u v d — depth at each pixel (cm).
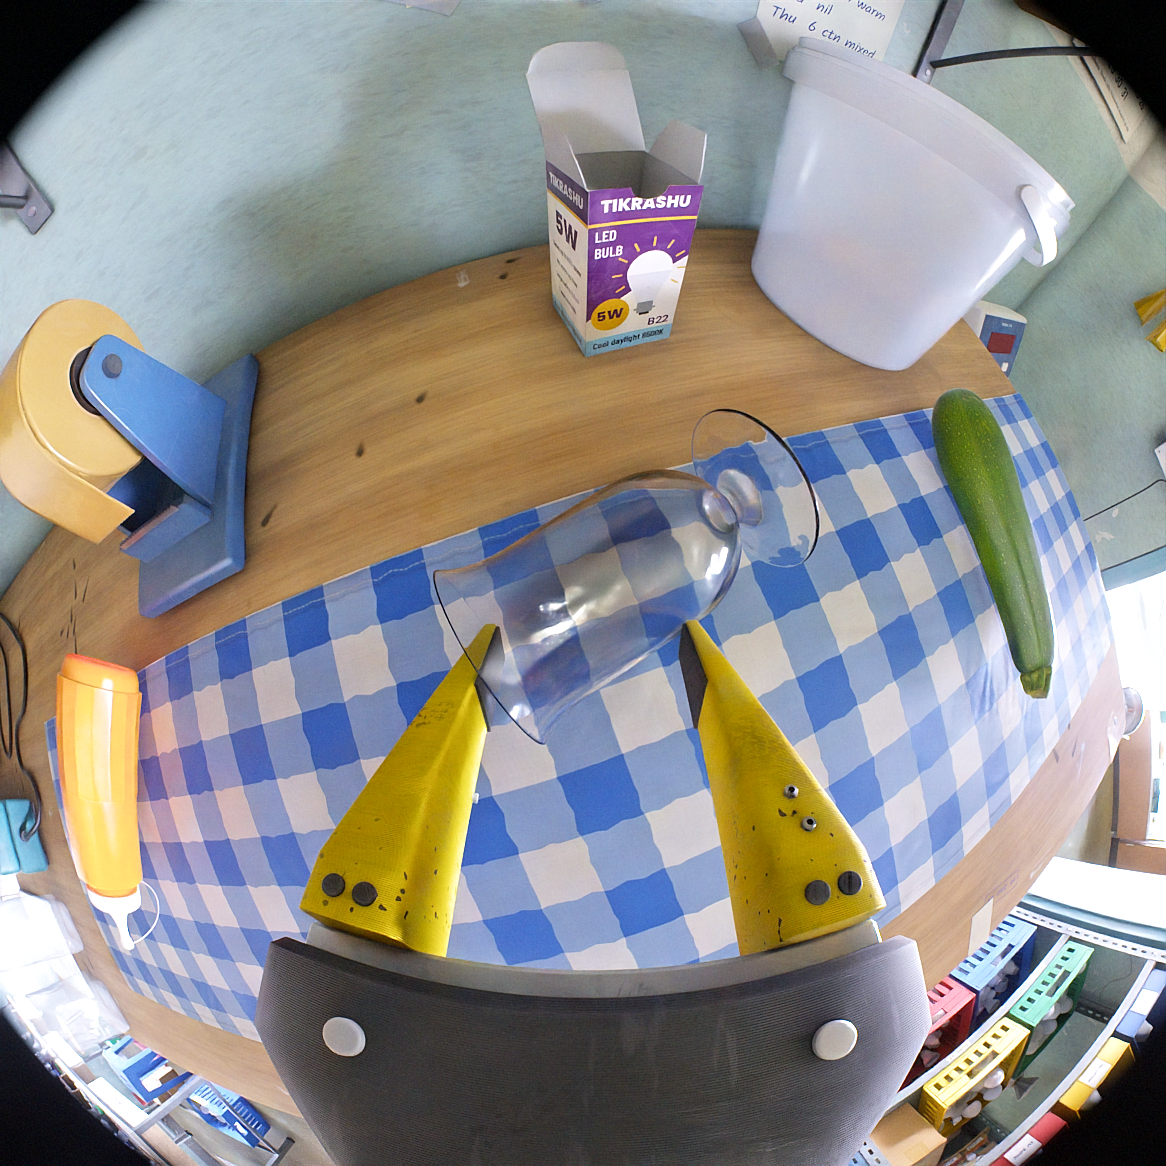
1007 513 15.0
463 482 18.9
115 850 8.7
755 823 6.1
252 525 18.3
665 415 20.2
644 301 18.3
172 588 15.3
